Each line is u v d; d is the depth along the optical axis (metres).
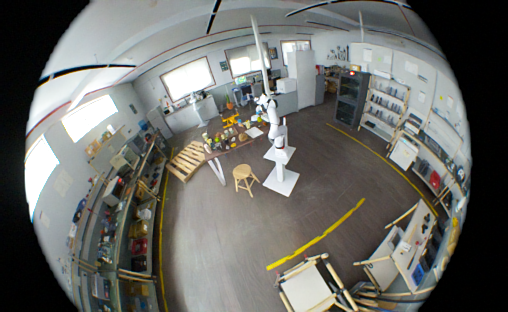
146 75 3.433
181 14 0.971
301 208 1.644
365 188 1.518
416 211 0.474
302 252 1.237
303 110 3.761
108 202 1.364
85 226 0.814
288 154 1.558
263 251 1.362
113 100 2.259
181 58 3.652
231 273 1.230
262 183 2.127
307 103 3.700
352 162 1.924
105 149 1.805
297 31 4.000
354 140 2.286
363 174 1.689
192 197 2.254
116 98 2.390
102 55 0.690
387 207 1.173
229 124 3.898
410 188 1.122
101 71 0.888
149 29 0.917
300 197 1.768
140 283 1.024
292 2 1.208
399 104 1.347
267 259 1.281
